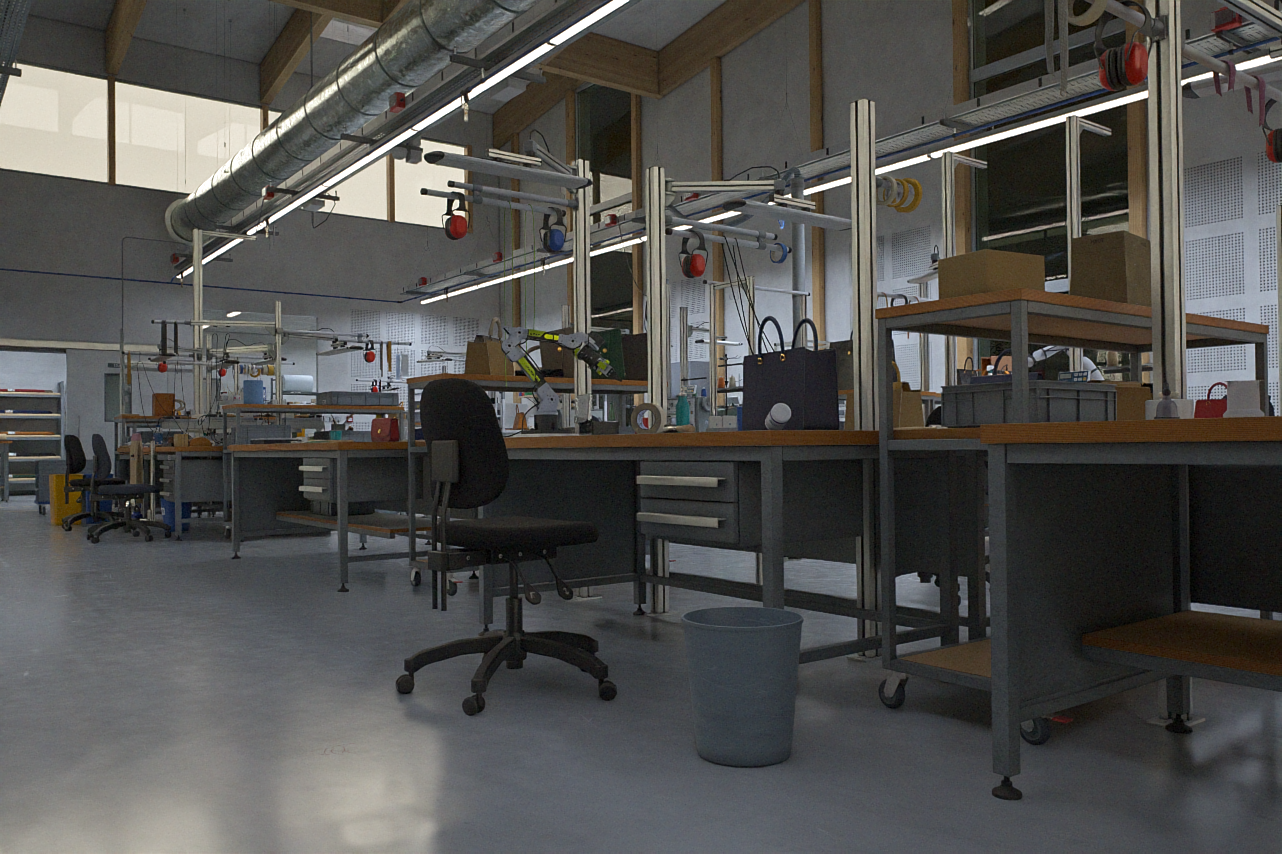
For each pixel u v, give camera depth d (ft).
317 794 6.824
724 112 41.825
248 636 12.647
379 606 14.945
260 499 22.128
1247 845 5.799
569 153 50.888
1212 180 26.322
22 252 43.290
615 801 6.628
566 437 10.861
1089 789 6.761
